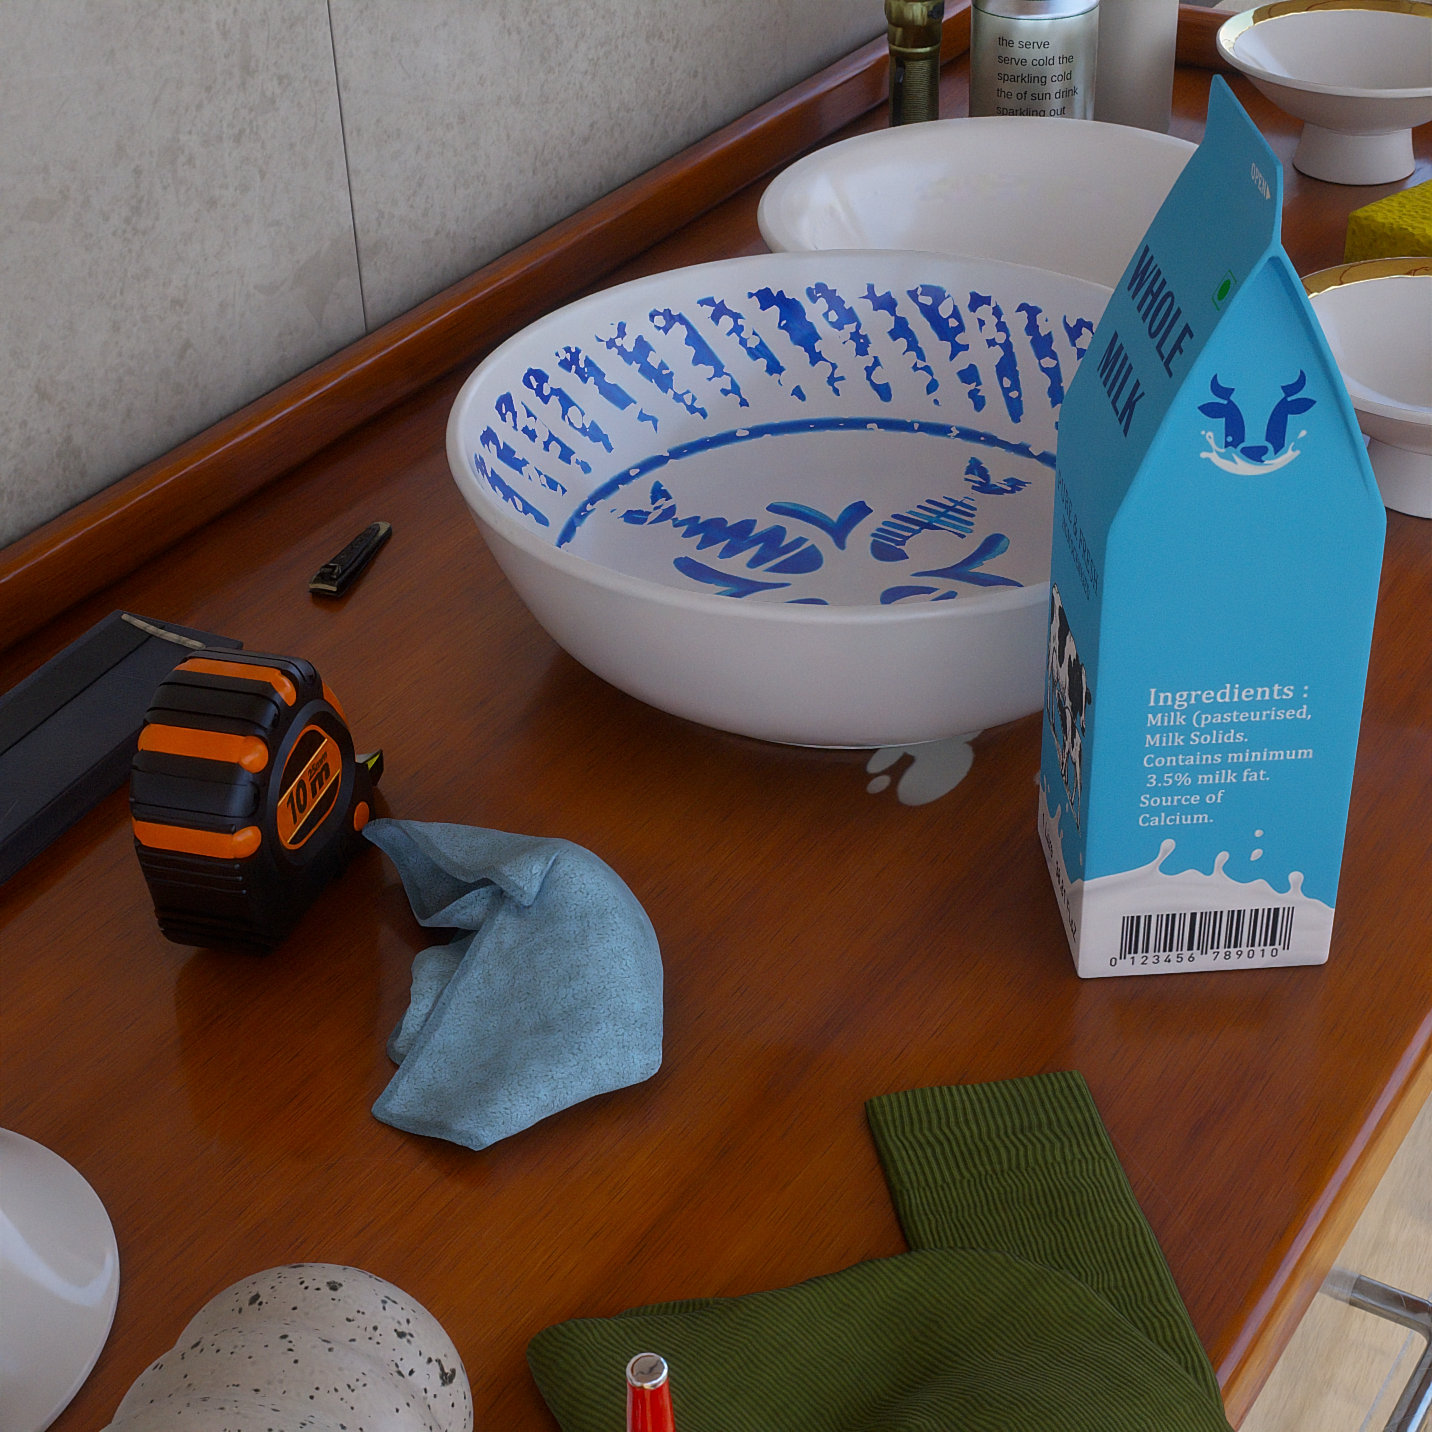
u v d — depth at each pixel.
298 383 1.073
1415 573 0.973
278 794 0.757
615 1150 0.713
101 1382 0.646
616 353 1.005
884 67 1.430
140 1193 0.705
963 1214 0.682
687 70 1.292
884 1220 0.686
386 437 1.104
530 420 0.967
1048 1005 0.761
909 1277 0.652
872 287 1.029
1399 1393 0.969
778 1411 0.620
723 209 1.318
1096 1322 0.641
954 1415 0.603
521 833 0.846
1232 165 0.672
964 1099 0.720
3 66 0.899
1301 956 0.769
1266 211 0.639
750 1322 0.640
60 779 0.855
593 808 0.857
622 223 1.240
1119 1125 0.715
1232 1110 0.718
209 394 1.045
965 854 0.828
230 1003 0.775
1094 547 0.700
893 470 1.019
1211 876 0.750
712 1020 0.760
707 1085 0.736
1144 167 1.186
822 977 0.776
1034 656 0.813
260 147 1.029
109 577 0.991
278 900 0.772
